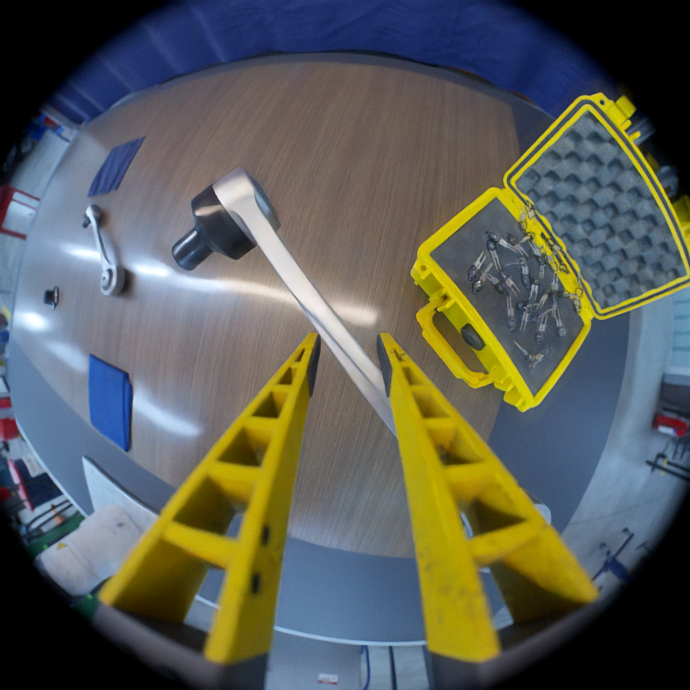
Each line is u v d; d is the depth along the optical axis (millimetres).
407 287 263
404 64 265
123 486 293
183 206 283
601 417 242
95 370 287
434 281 220
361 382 89
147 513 278
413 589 259
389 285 264
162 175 288
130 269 288
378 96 266
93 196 304
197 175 282
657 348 870
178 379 280
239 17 170
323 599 268
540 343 190
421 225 262
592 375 245
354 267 267
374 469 264
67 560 108
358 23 201
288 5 151
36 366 318
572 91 153
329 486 267
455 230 194
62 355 304
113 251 293
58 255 312
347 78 269
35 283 323
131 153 295
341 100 269
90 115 317
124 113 309
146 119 299
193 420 278
